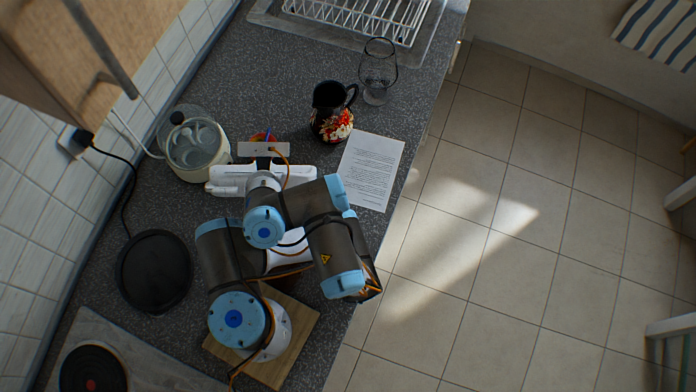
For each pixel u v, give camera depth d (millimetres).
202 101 1082
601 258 1825
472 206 1927
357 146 1028
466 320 1743
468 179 1976
